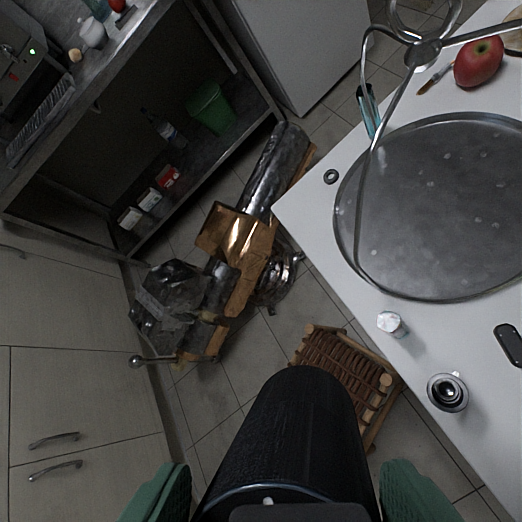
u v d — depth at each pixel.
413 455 0.997
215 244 1.128
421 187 0.498
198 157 1.765
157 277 1.063
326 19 1.363
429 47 0.241
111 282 1.745
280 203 0.642
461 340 0.410
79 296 1.486
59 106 1.180
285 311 1.398
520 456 0.349
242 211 1.135
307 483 0.110
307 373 0.230
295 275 1.431
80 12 1.390
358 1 1.380
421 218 0.483
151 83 1.722
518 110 0.466
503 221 0.425
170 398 1.572
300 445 0.133
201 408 1.459
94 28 1.110
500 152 0.455
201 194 1.964
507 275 0.403
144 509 0.098
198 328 1.205
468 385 0.391
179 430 1.482
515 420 0.360
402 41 0.267
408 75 0.250
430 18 1.504
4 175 1.286
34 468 0.907
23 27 1.115
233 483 0.114
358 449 0.160
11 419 0.944
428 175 0.499
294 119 1.757
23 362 1.081
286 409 0.168
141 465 1.155
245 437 0.152
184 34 1.639
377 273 0.490
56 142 1.205
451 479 0.933
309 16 1.318
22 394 1.012
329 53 1.485
